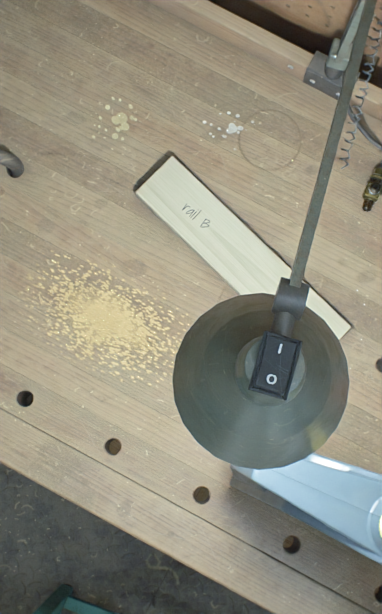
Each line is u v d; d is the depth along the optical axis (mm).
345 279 1292
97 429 1265
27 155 1315
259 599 1237
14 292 1290
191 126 1320
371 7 845
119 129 1320
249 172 1311
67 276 1292
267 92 1326
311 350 786
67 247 1298
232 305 847
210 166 1313
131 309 1286
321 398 795
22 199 1307
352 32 1065
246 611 2087
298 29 1345
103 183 1309
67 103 1324
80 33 1338
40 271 1293
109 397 1271
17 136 1318
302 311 762
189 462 1260
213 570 1241
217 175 1311
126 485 1256
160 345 1280
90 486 1256
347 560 1243
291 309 763
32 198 1307
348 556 1244
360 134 1318
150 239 1299
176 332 1282
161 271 1293
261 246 1277
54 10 1342
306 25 1322
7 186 1309
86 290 1289
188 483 1256
